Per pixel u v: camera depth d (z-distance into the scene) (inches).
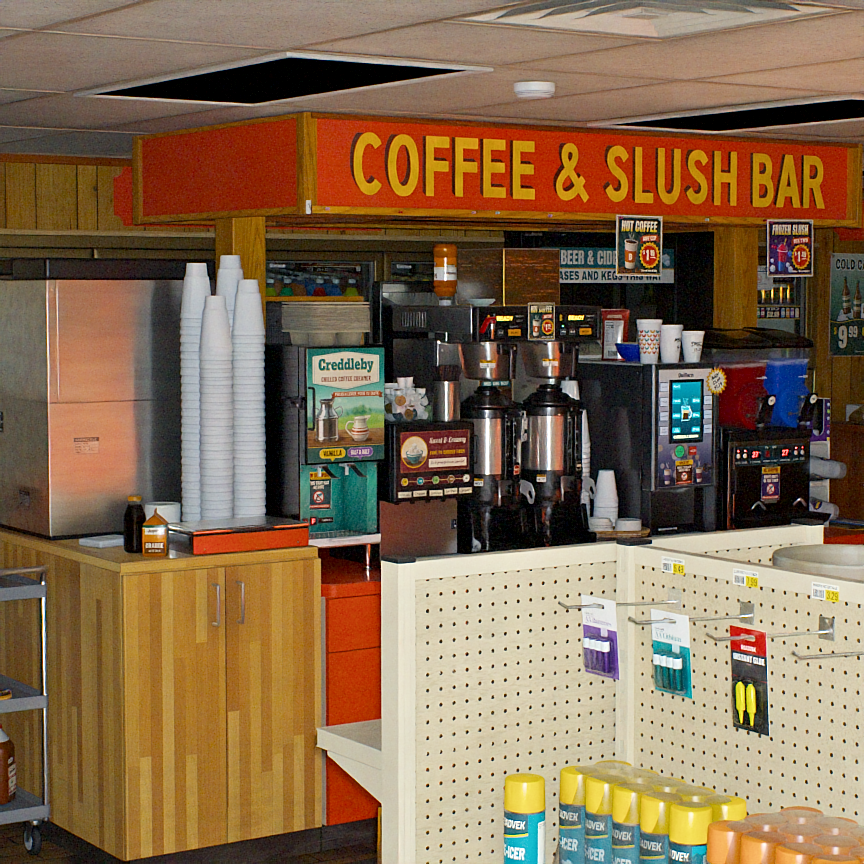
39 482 252.36
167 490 259.17
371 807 251.49
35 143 300.08
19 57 187.23
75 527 252.22
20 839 256.73
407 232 365.76
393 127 252.01
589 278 386.03
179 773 235.92
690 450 283.49
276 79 204.08
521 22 161.47
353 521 258.44
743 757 122.28
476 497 265.79
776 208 289.66
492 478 265.35
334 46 179.38
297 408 249.73
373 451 254.02
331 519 258.95
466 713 126.41
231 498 251.36
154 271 256.21
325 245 355.59
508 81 208.99
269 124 251.61
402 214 251.89
